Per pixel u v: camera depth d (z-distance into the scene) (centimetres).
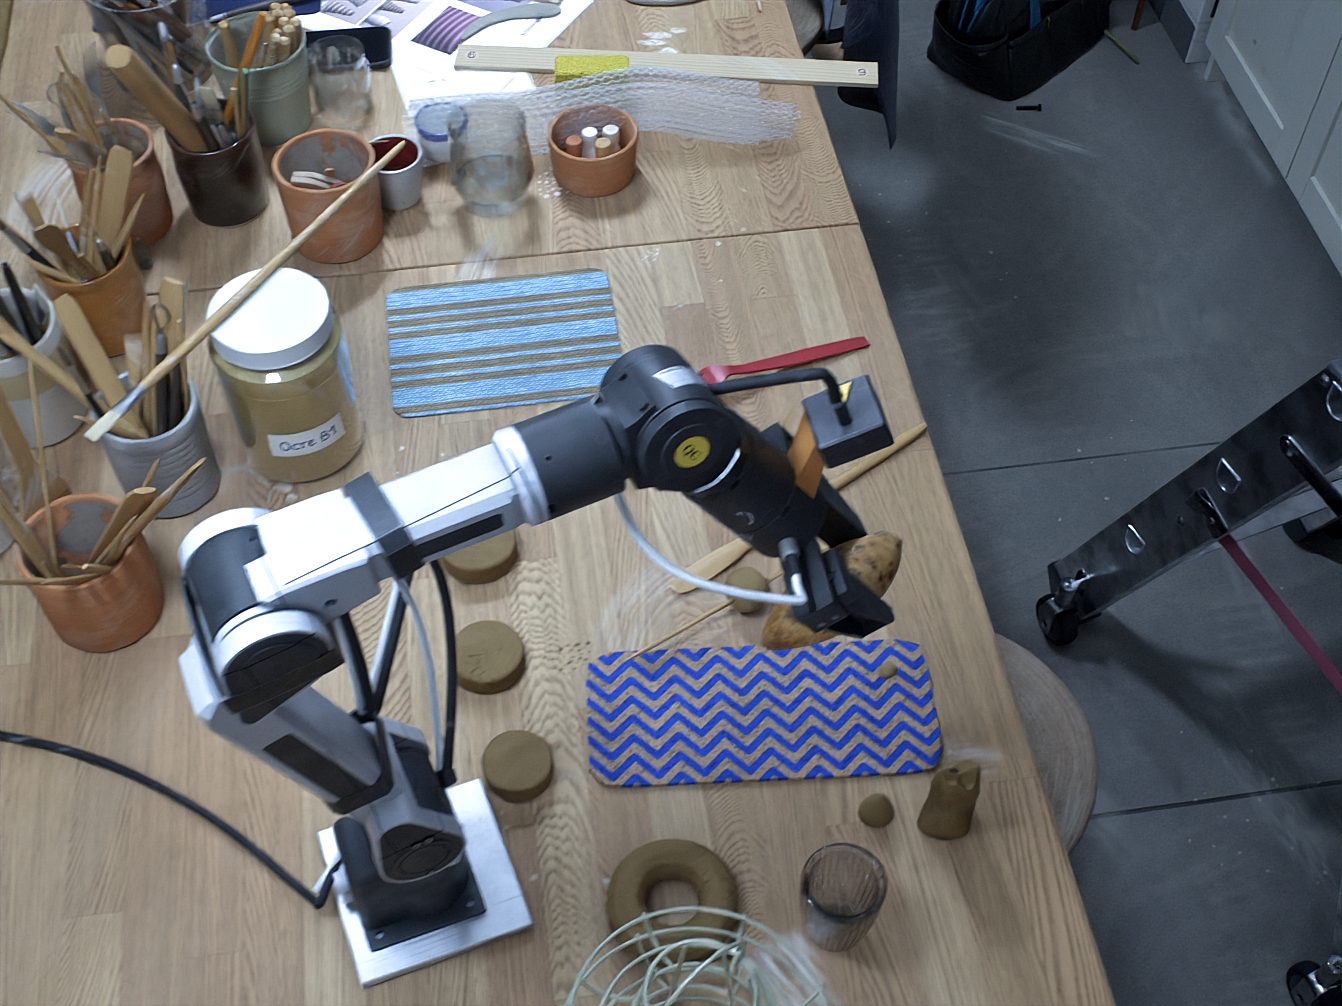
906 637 136.7
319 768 99.7
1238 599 235.1
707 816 126.4
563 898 122.2
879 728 130.7
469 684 132.3
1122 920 204.6
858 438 93.0
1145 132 300.4
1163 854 210.2
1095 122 302.1
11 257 165.5
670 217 168.9
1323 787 216.1
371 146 160.8
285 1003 117.1
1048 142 298.5
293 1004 117.1
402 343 157.5
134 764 129.3
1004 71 300.7
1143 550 206.3
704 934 117.6
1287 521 207.7
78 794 127.6
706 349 157.3
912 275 276.8
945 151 296.9
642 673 133.9
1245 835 211.8
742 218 168.8
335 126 178.3
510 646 133.6
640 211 169.5
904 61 313.5
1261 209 287.2
